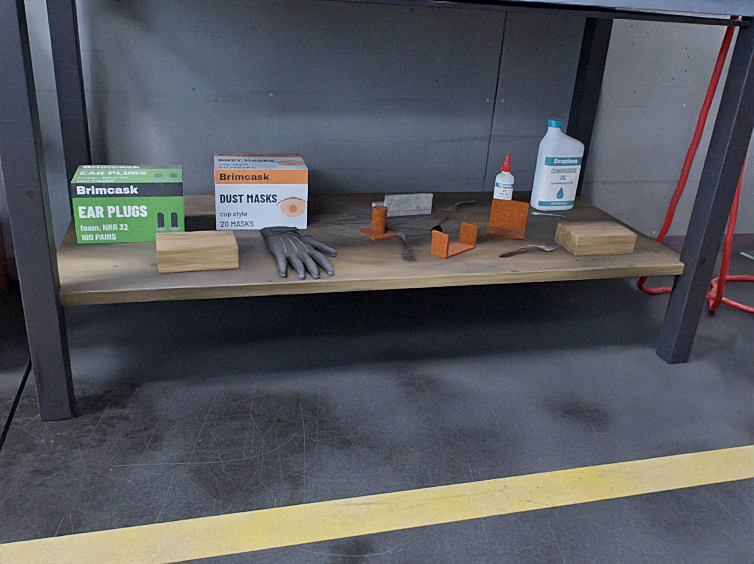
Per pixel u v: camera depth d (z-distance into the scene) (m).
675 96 1.934
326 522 0.988
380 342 1.495
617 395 1.357
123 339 1.434
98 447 1.108
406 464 1.119
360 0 1.041
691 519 1.043
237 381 1.315
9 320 1.477
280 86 1.645
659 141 1.980
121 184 1.286
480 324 1.607
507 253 1.399
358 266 1.296
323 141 1.725
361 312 1.625
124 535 0.940
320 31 1.618
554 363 1.459
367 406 1.266
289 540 0.952
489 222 1.595
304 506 1.015
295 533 0.964
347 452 1.138
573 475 1.121
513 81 1.792
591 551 0.970
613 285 1.880
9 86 0.948
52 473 1.045
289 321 1.558
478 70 1.756
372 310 1.638
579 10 1.138
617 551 0.973
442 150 1.818
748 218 2.179
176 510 0.991
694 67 1.913
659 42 1.855
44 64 1.497
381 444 1.164
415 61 1.705
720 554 0.981
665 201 2.070
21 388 1.256
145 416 1.193
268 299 1.657
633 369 1.458
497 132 1.838
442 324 1.594
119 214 1.307
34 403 1.207
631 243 1.448
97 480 1.038
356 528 0.981
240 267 1.255
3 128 0.967
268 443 1.146
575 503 1.060
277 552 0.931
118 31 1.509
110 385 1.274
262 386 1.304
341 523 0.988
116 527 0.953
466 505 1.039
